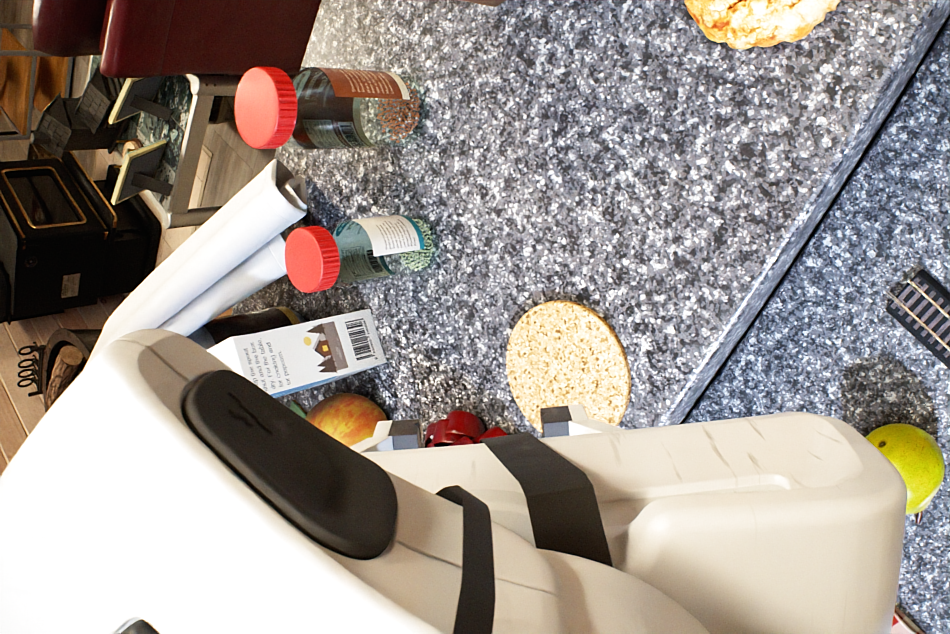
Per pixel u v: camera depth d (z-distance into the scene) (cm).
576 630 9.1
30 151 394.0
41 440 8.8
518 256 53.5
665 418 47.8
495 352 56.4
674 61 43.3
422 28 56.0
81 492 8.5
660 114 44.5
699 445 19.4
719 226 43.3
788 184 40.1
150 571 8.3
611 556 14.8
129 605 8.4
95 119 213.2
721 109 41.9
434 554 9.3
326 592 7.9
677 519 14.1
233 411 9.3
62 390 247.3
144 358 9.0
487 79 52.8
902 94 56.6
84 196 313.4
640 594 10.5
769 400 63.1
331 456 10.1
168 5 156.0
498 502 14.8
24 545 8.7
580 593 9.9
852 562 14.1
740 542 14.0
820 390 59.9
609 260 48.6
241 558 8.1
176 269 61.9
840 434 18.1
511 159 52.5
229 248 57.2
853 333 57.4
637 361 48.4
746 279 42.7
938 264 52.3
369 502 9.4
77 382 8.8
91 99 208.3
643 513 14.7
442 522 10.1
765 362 62.9
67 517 8.6
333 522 8.6
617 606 9.9
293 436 9.9
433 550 9.3
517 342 54.0
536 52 49.7
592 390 50.4
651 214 46.1
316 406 64.1
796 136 39.3
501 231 54.2
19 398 290.5
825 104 38.0
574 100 48.4
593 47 46.8
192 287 57.7
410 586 8.4
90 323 341.1
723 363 70.7
